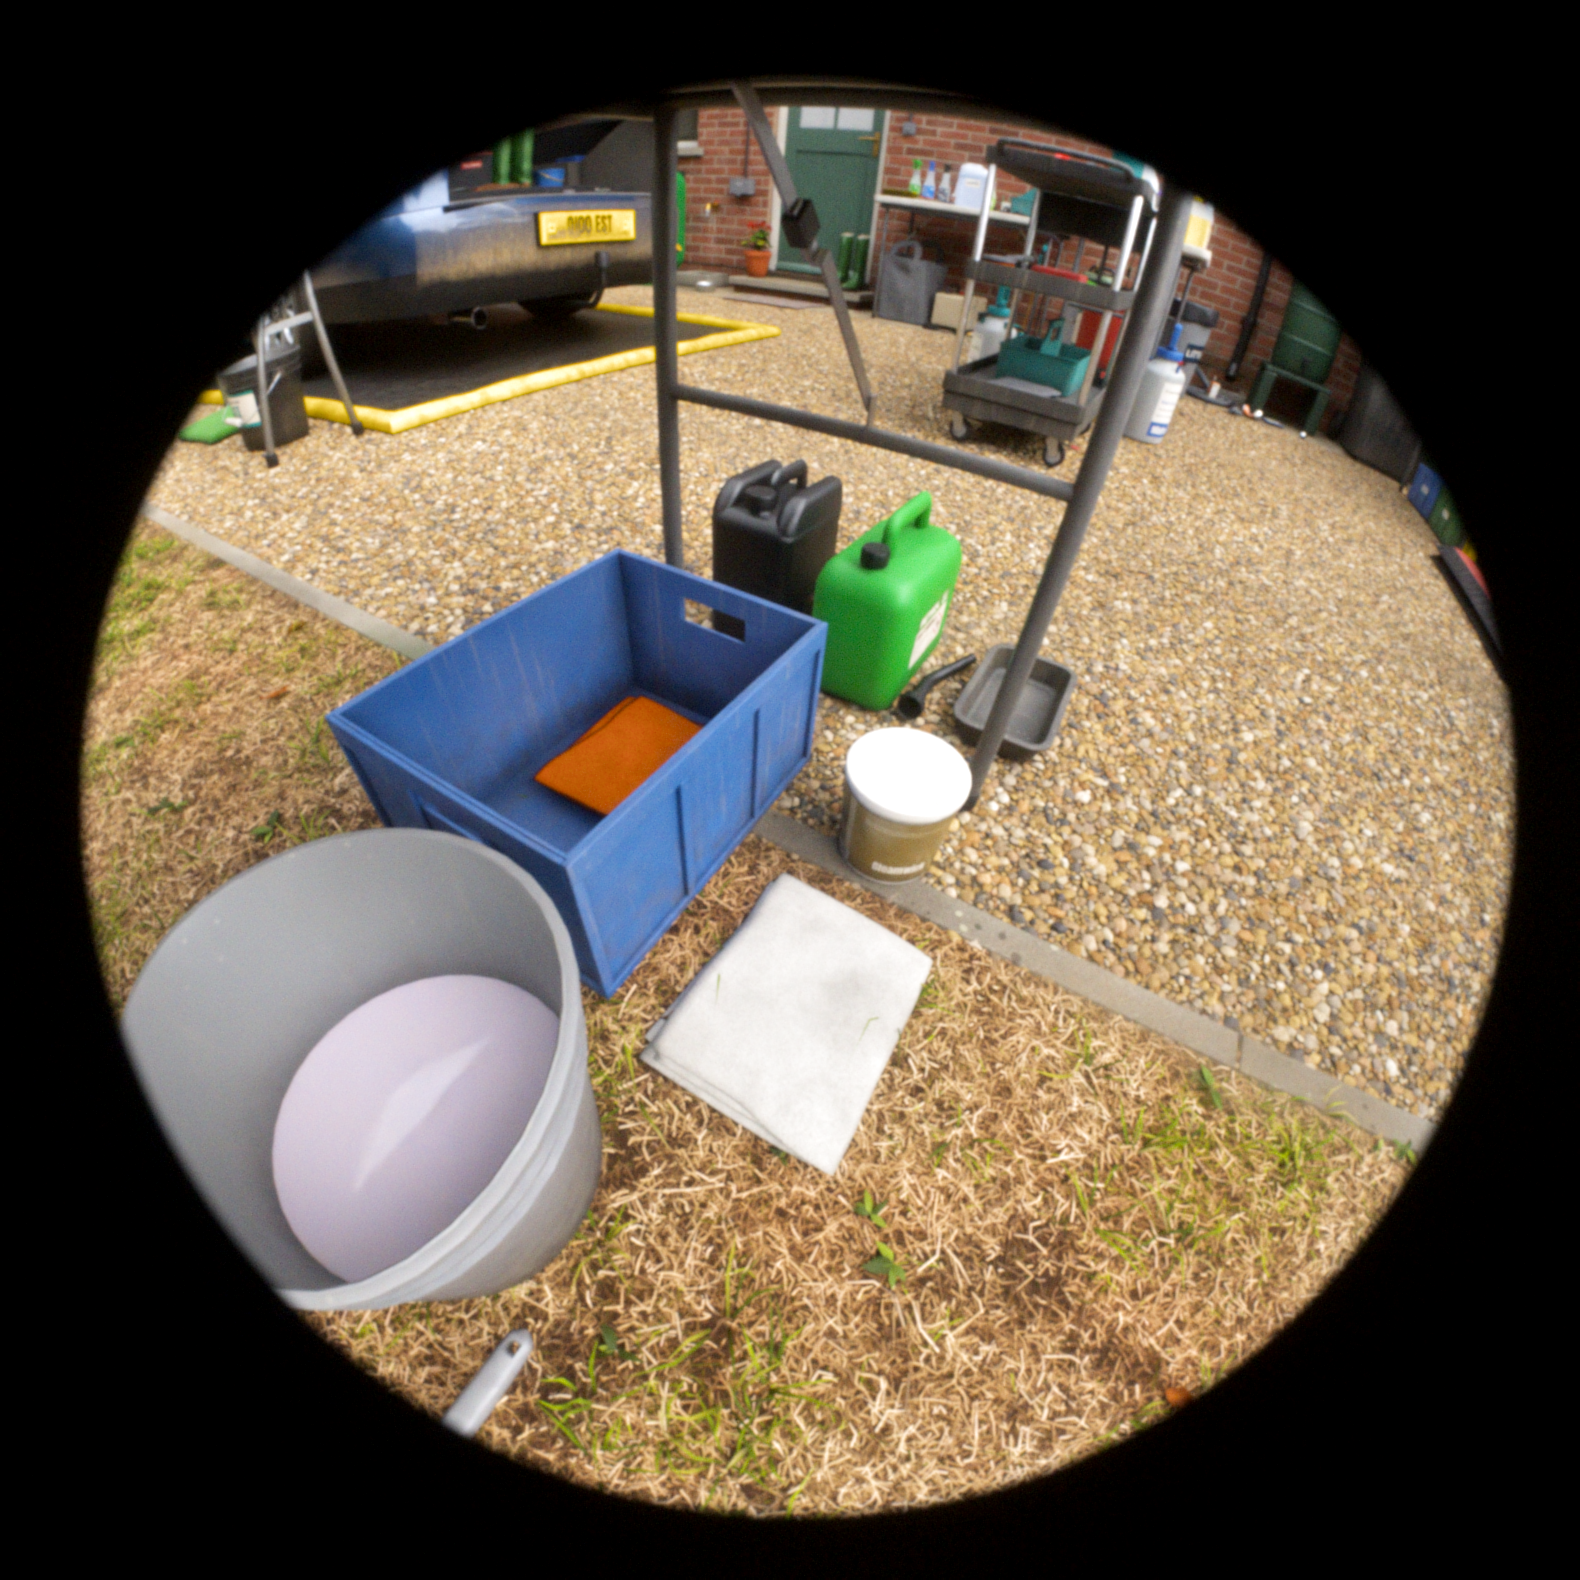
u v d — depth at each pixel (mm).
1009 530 1483
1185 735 976
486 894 398
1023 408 1769
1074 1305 444
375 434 1693
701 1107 535
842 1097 538
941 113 382
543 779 721
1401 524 2203
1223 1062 594
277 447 1625
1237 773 922
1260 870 782
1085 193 1602
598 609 770
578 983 325
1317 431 3441
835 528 982
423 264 1759
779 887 684
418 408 1740
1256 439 2781
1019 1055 591
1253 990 660
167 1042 297
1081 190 1550
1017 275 1552
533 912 364
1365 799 915
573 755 748
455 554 1181
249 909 350
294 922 378
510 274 1991
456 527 1267
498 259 1914
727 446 1736
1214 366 3570
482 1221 243
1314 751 983
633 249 2368
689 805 560
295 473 1474
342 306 1849
